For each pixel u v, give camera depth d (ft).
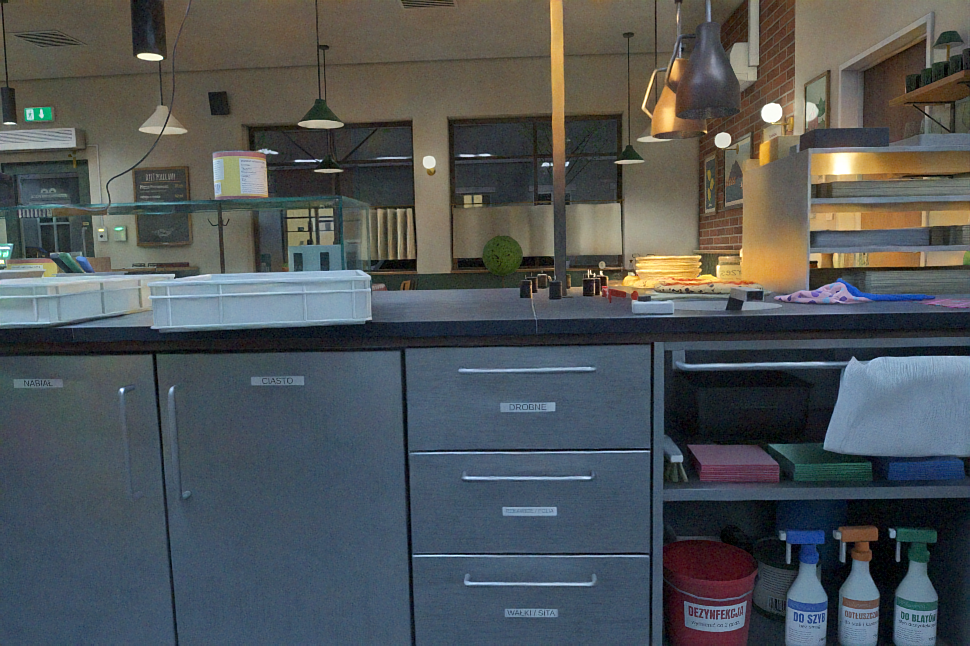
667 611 5.125
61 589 4.919
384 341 4.555
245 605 4.855
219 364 4.690
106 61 22.117
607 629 4.734
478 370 4.459
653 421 4.582
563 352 4.560
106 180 24.151
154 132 14.453
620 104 22.994
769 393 5.907
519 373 4.449
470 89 23.199
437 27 19.776
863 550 4.937
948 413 4.249
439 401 4.636
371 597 4.800
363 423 4.679
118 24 18.681
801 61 14.443
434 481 4.693
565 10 18.597
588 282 6.503
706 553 5.475
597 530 4.668
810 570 4.944
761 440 5.781
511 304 5.762
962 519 4.828
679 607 4.984
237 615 4.866
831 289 5.313
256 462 4.746
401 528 4.738
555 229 6.397
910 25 10.238
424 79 23.245
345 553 4.777
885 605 5.595
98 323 4.875
